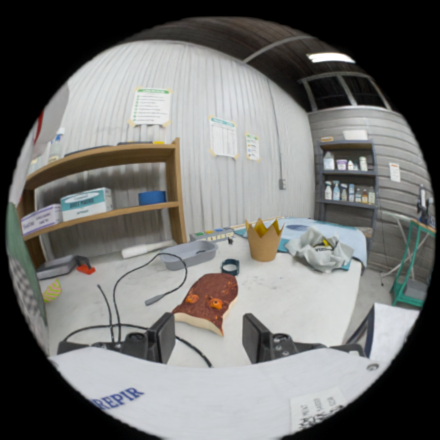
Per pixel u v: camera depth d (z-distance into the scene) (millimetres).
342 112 949
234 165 865
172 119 572
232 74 659
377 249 1054
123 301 235
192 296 227
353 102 685
